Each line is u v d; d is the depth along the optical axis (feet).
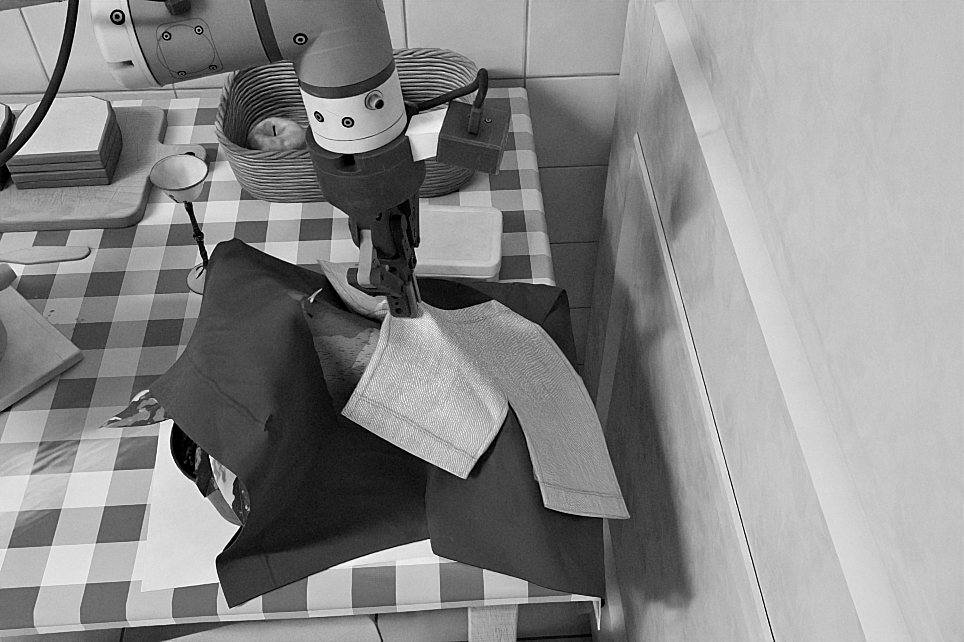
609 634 4.372
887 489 1.535
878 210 1.522
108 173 3.452
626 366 3.735
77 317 3.131
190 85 4.030
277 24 1.805
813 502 1.811
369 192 2.077
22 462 2.762
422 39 3.932
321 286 2.667
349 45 1.861
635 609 3.780
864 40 1.548
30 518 2.641
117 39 1.776
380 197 2.091
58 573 2.532
